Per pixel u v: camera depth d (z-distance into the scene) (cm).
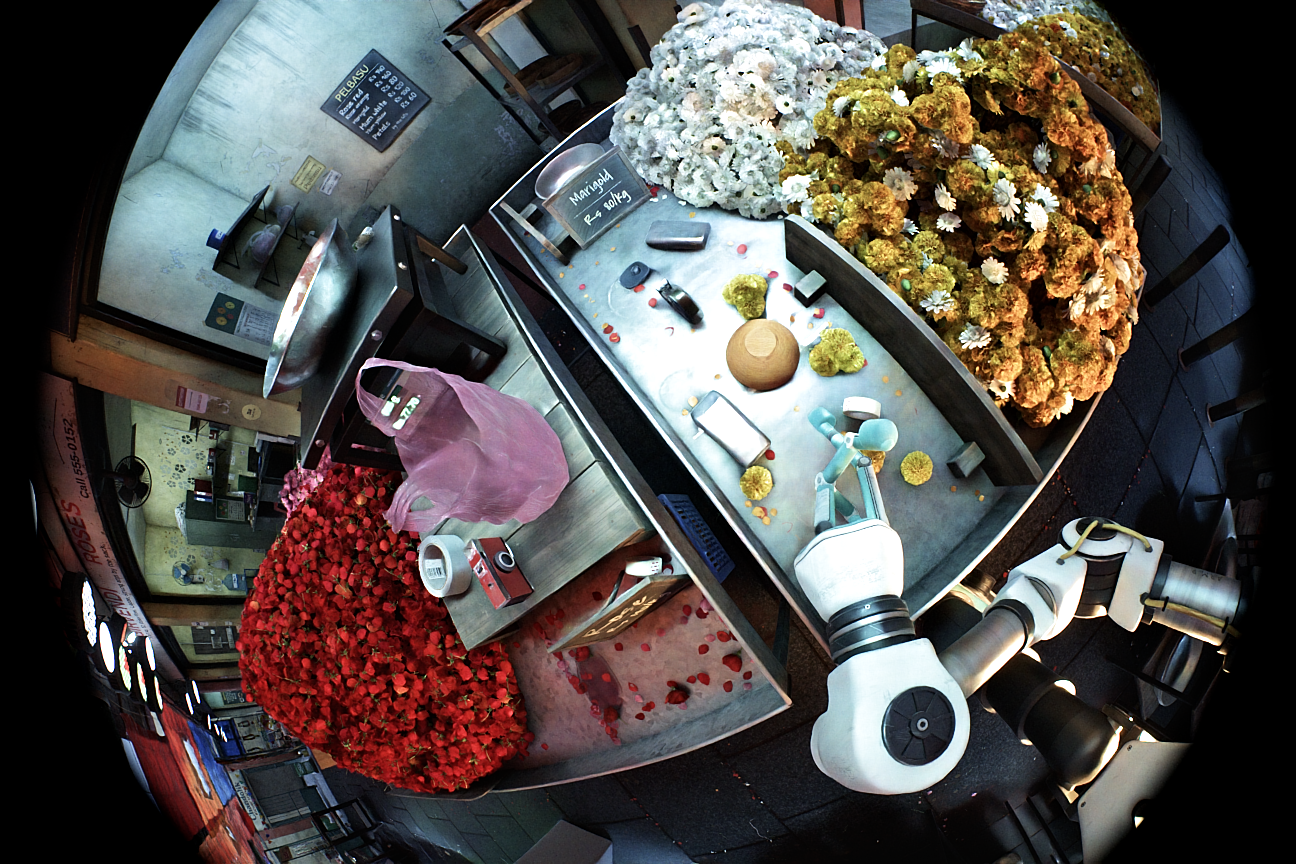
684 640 49.5
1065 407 26.7
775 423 52.2
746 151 48.3
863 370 48.2
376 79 111.1
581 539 46.1
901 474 43.9
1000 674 32.6
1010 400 36.4
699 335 59.0
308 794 311.1
